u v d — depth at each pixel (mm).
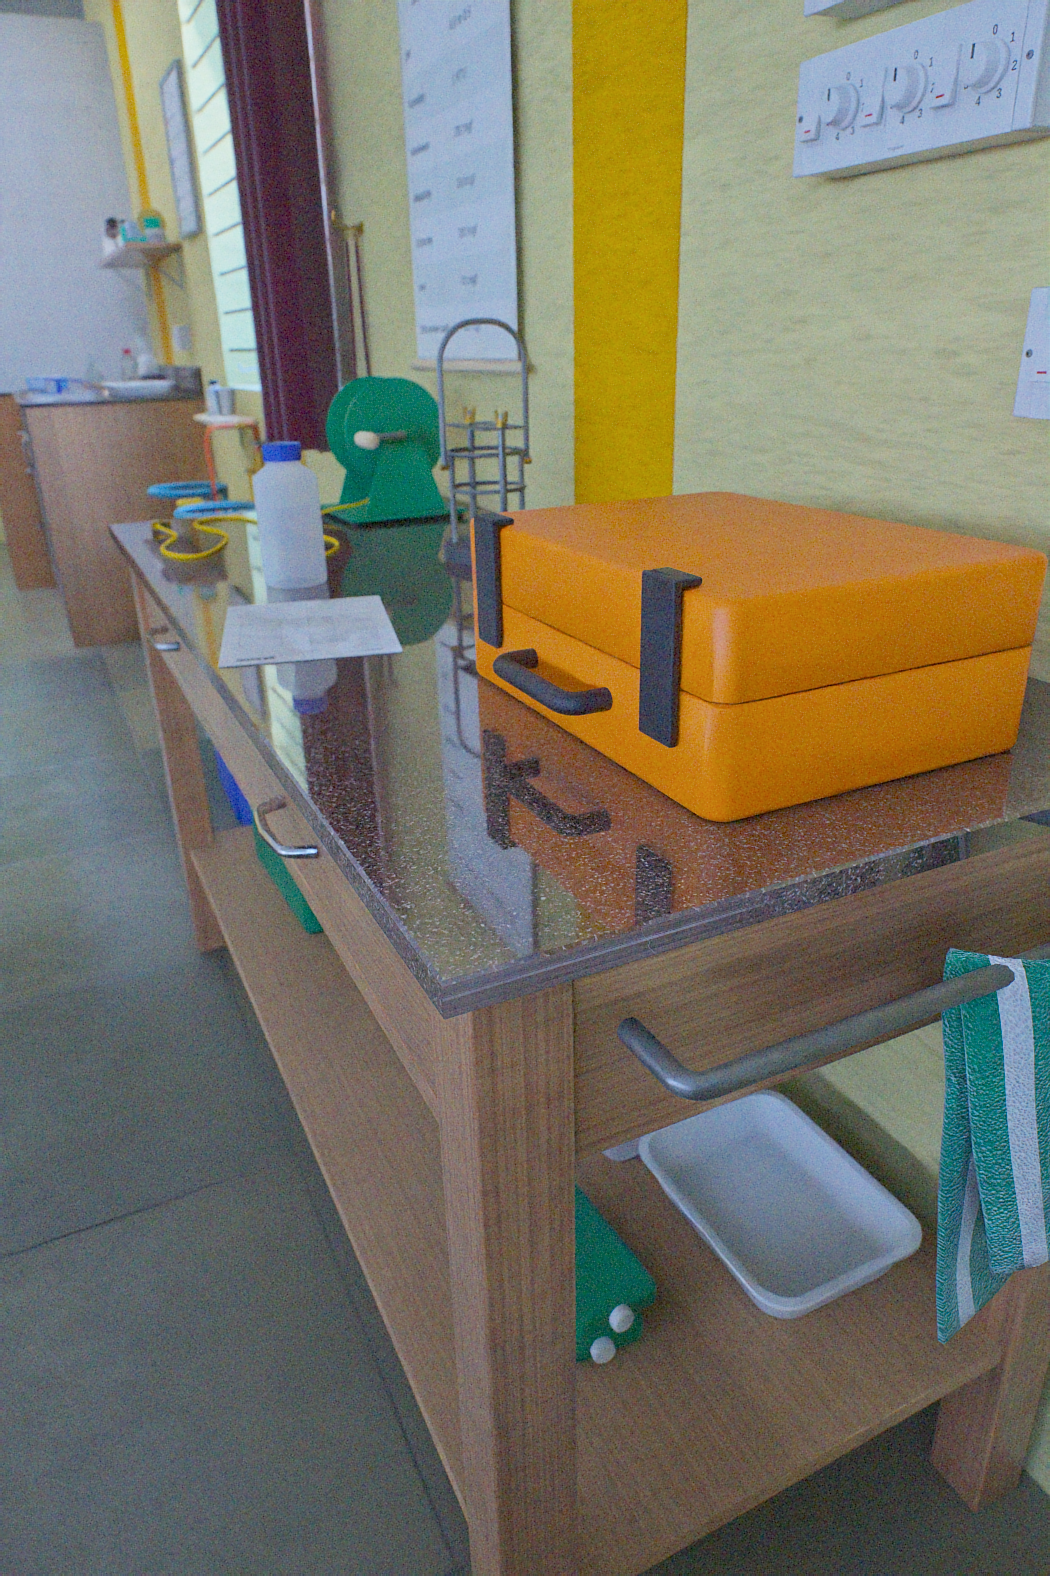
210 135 3236
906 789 652
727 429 1149
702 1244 1041
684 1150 1136
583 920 516
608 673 682
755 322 1074
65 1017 1790
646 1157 1085
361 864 577
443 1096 579
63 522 3842
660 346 1229
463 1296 626
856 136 853
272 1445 1085
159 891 2196
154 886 2217
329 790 673
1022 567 644
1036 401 752
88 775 2804
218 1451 1081
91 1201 1402
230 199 3320
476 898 538
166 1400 1134
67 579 3915
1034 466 815
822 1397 889
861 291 938
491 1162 549
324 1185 1418
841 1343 935
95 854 2365
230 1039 1722
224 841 1915
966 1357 920
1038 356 737
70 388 4787
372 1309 1235
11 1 4669
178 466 3950
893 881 647
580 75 1270
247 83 2034
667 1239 1048
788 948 625
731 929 540
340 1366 1167
